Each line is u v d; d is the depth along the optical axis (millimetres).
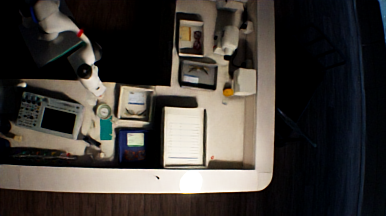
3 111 1432
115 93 1676
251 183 1733
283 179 3111
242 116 1951
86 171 1421
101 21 2474
